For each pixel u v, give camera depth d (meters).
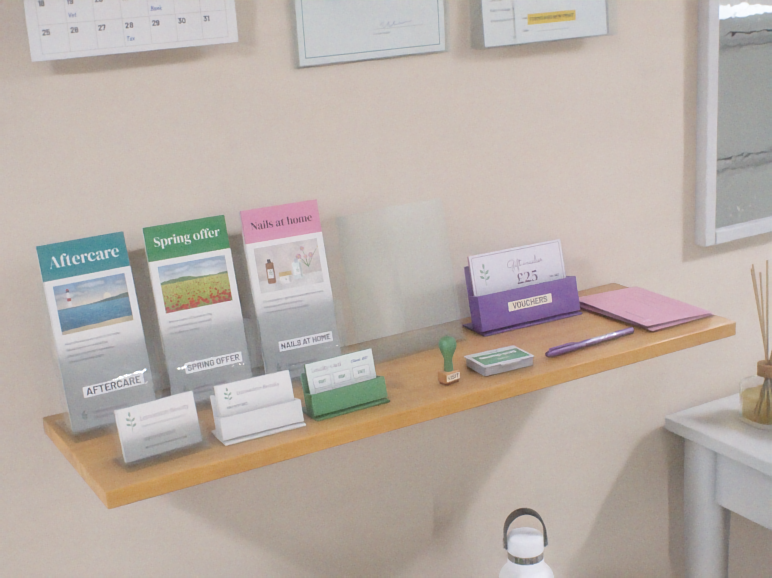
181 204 1.437
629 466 1.910
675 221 1.845
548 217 1.720
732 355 1.974
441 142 1.602
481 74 1.610
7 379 1.377
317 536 1.639
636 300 1.685
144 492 1.219
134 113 1.384
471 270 1.607
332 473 1.629
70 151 1.357
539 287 1.637
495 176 1.658
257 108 1.459
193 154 1.431
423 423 1.688
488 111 1.629
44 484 1.427
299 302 1.474
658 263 1.847
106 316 1.361
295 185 1.508
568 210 1.735
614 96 1.732
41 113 1.332
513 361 1.458
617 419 1.875
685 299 1.892
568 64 1.679
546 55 1.657
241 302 1.505
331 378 1.369
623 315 1.620
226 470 1.261
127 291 1.373
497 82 1.626
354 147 1.538
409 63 1.552
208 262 1.418
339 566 1.669
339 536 1.658
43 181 1.349
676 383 1.923
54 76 1.330
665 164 1.810
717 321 1.602
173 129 1.412
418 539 1.728
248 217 1.444
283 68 1.465
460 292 1.671
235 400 1.310
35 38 1.287
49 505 1.436
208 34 1.383
